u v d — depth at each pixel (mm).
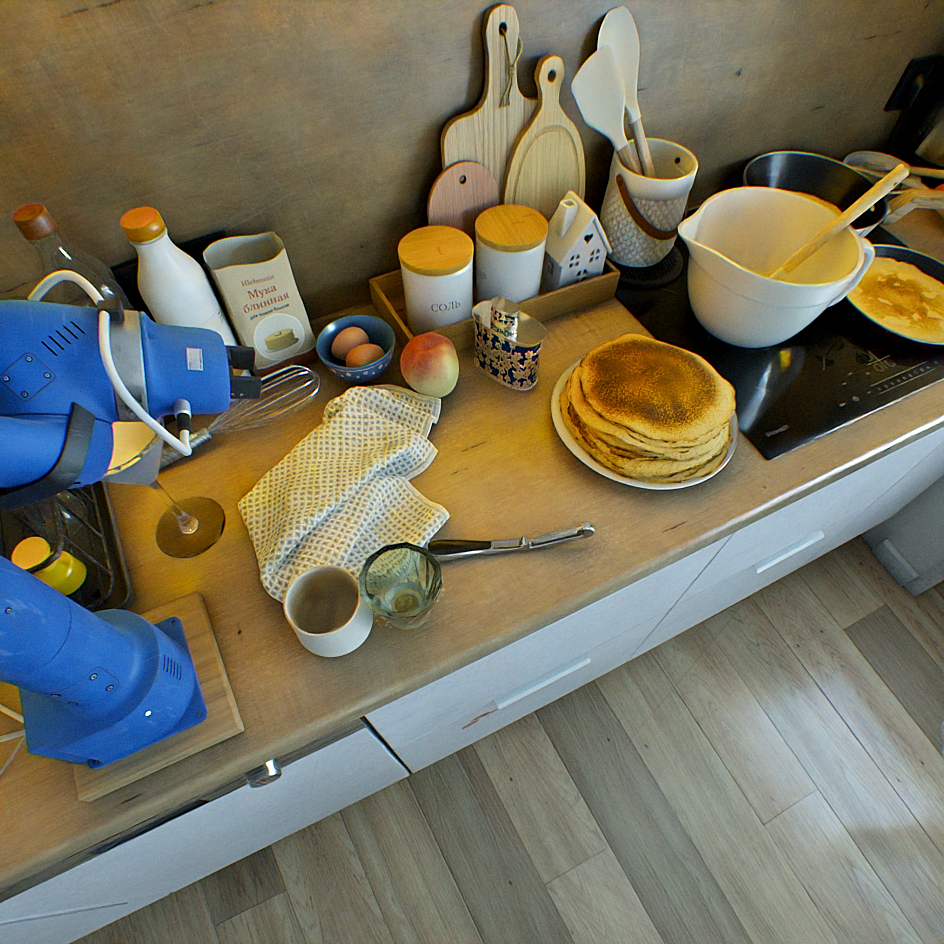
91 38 460
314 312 811
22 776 546
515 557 652
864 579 1643
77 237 585
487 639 610
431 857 1329
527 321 702
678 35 692
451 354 708
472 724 1092
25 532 666
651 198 751
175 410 372
